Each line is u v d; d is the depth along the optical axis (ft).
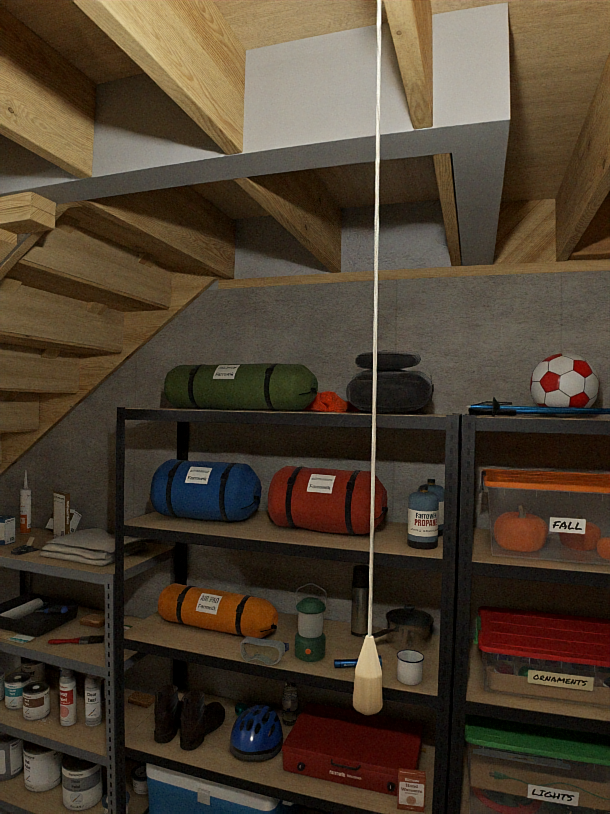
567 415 5.599
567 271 6.197
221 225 7.138
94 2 2.238
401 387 5.330
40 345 7.086
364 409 5.574
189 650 6.059
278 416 5.705
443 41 3.277
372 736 6.175
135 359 8.087
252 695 7.460
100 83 4.109
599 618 5.860
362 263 6.997
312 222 5.813
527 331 6.350
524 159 5.281
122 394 8.159
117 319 7.889
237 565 7.538
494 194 4.320
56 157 3.769
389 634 6.288
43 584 8.653
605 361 6.078
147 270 7.200
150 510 7.993
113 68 3.915
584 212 4.632
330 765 5.801
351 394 5.516
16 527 8.838
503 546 5.418
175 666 7.677
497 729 5.311
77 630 7.440
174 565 7.712
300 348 7.255
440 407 6.671
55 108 3.709
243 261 7.535
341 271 7.086
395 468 6.844
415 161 5.551
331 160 3.798
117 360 8.069
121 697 6.328
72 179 4.185
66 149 3.836
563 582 4.816
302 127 3.573
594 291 6.115
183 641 6.289
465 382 6.577
